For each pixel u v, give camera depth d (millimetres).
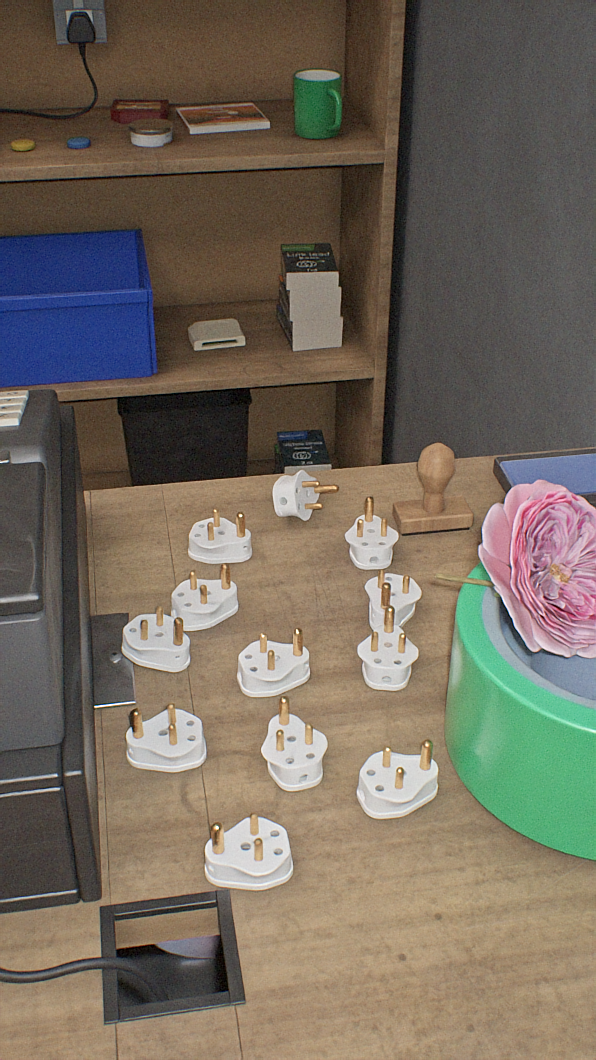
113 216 2251
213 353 2194
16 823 622
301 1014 612
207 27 2090
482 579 746
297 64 2152
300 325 2179
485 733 693
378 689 816
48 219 2233
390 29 1820
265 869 664
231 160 1892
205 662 840
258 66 2142
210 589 878
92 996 620
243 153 1907
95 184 2211
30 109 2114
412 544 962
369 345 2175
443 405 1884
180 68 2121
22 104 2109
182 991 959
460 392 1784
